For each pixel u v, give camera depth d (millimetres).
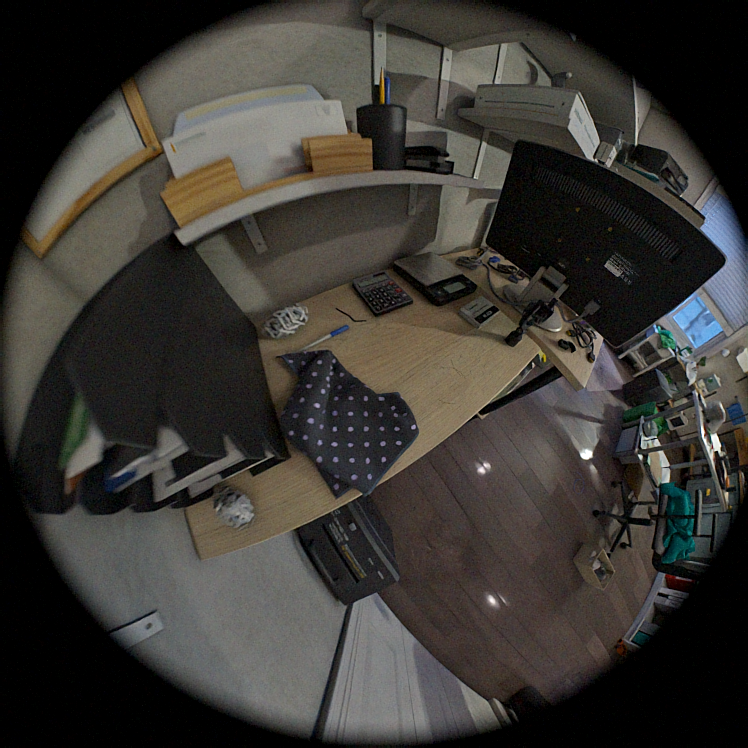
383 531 559
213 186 97
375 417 252
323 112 105
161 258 101
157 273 95
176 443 112
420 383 295
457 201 392
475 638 310
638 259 119
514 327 365
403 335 347
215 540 153
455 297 388
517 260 373
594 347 343
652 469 420
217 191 103
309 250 334
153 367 77
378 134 143
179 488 135
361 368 310
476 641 296
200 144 69
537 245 287
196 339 141
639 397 801
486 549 600
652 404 621
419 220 402
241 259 265
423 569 576
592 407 950
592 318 266
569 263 244
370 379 300
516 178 236
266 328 303
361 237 372
